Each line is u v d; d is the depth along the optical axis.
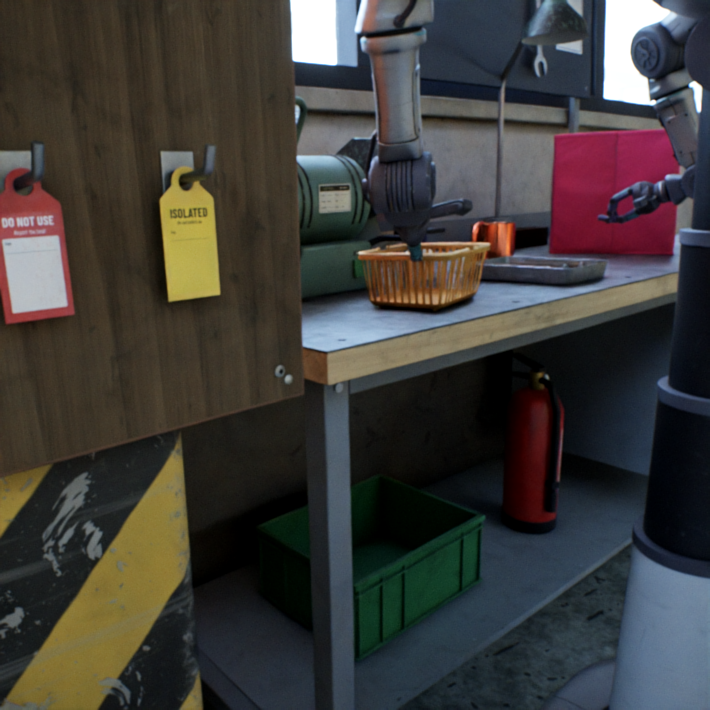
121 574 0.548
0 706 0.502
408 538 1.593
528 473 1.616
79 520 0.517
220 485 1.575
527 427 1.591
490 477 1.986
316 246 1.068
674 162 1.410
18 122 0.424
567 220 1.542
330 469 0.790
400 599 1.280
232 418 1.562
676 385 0.754
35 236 0.429
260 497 1.657
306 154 1.562
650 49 0.976
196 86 0.494
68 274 0.447
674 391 0.751
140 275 0.492
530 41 1.544
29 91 0.424
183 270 0.498
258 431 1.617
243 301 0.552
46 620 0.514
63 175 0.446
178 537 0.576
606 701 0.983
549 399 1.580
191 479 1.521
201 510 1.553
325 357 0.704
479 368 2.122
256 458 1.628
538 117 2.028
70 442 0.481
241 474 1.608
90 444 0.491
